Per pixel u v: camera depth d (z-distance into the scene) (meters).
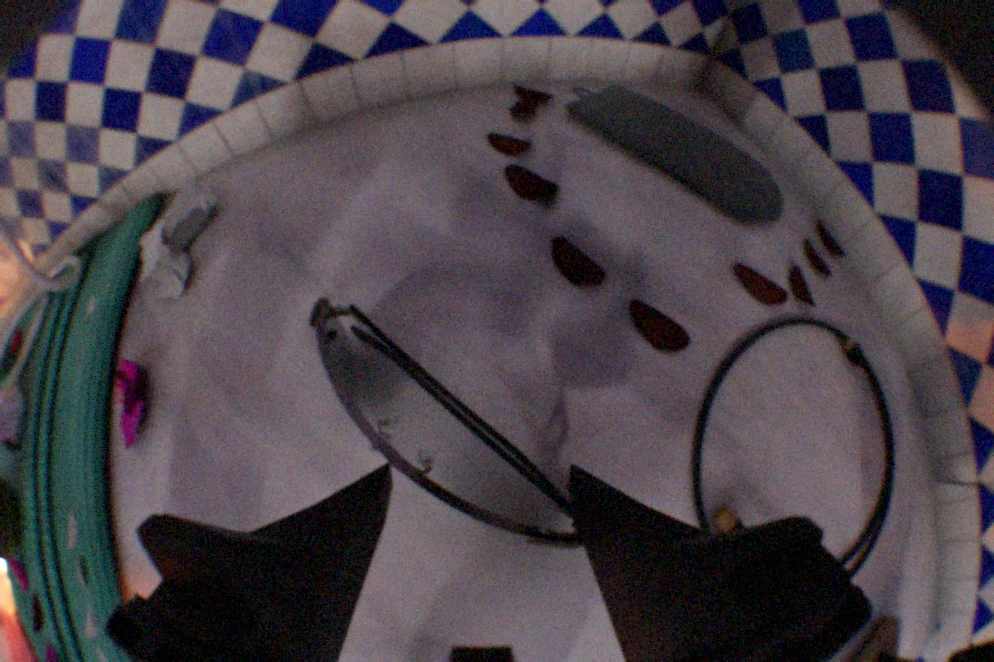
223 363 0.173
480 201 0.218
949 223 0.092
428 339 0.179
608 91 0.275
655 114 0.260
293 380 0.169
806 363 0.173
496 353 0.176
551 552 0.138
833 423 0.156
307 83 0.228
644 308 0.179
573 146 0.245
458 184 0.225
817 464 0.147
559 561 0.137
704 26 0.232
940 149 0.073
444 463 0.155
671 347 0.172
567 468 0.154
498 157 0.237
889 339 0.181
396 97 0.279
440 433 0.160
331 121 0.271
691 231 0.212
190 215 0.219
